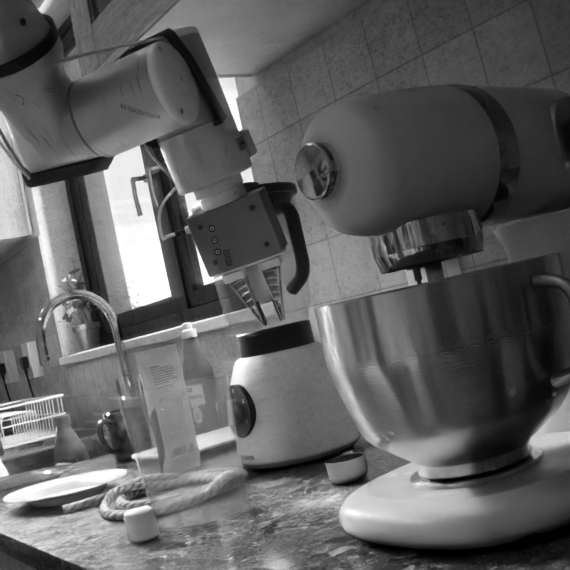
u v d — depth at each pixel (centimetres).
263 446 109.1
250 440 110.5
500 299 57.3
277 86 142.3
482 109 65.2
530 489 56.7
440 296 57.2
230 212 104.0
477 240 64.4
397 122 60.7
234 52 131.6
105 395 228.2
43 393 273.9
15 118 91.1
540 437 72.4
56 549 87.0
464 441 59.2
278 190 111.9
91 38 124.4
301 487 94.4
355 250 132.8
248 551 71.2
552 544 53.8
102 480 124.7
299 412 108.2
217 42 125.1
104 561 77.7
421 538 57.9
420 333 57.7
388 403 60.2
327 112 62.9
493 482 60.7
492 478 61.2
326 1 117.4
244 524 82.0
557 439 69.7
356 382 61.8
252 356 112.8
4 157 256.5
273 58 139.2
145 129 92.1
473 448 60.2
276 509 85.7
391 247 64.4
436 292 57.2
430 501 60.0
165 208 207.2
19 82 87.2
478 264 112.3
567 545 52.7
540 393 59.0
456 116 63.5
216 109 99.1
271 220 104.0
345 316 61.2
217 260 106.0
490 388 57.6
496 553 55.1
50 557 85.6
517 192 67.6
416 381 58.4
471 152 63.2
